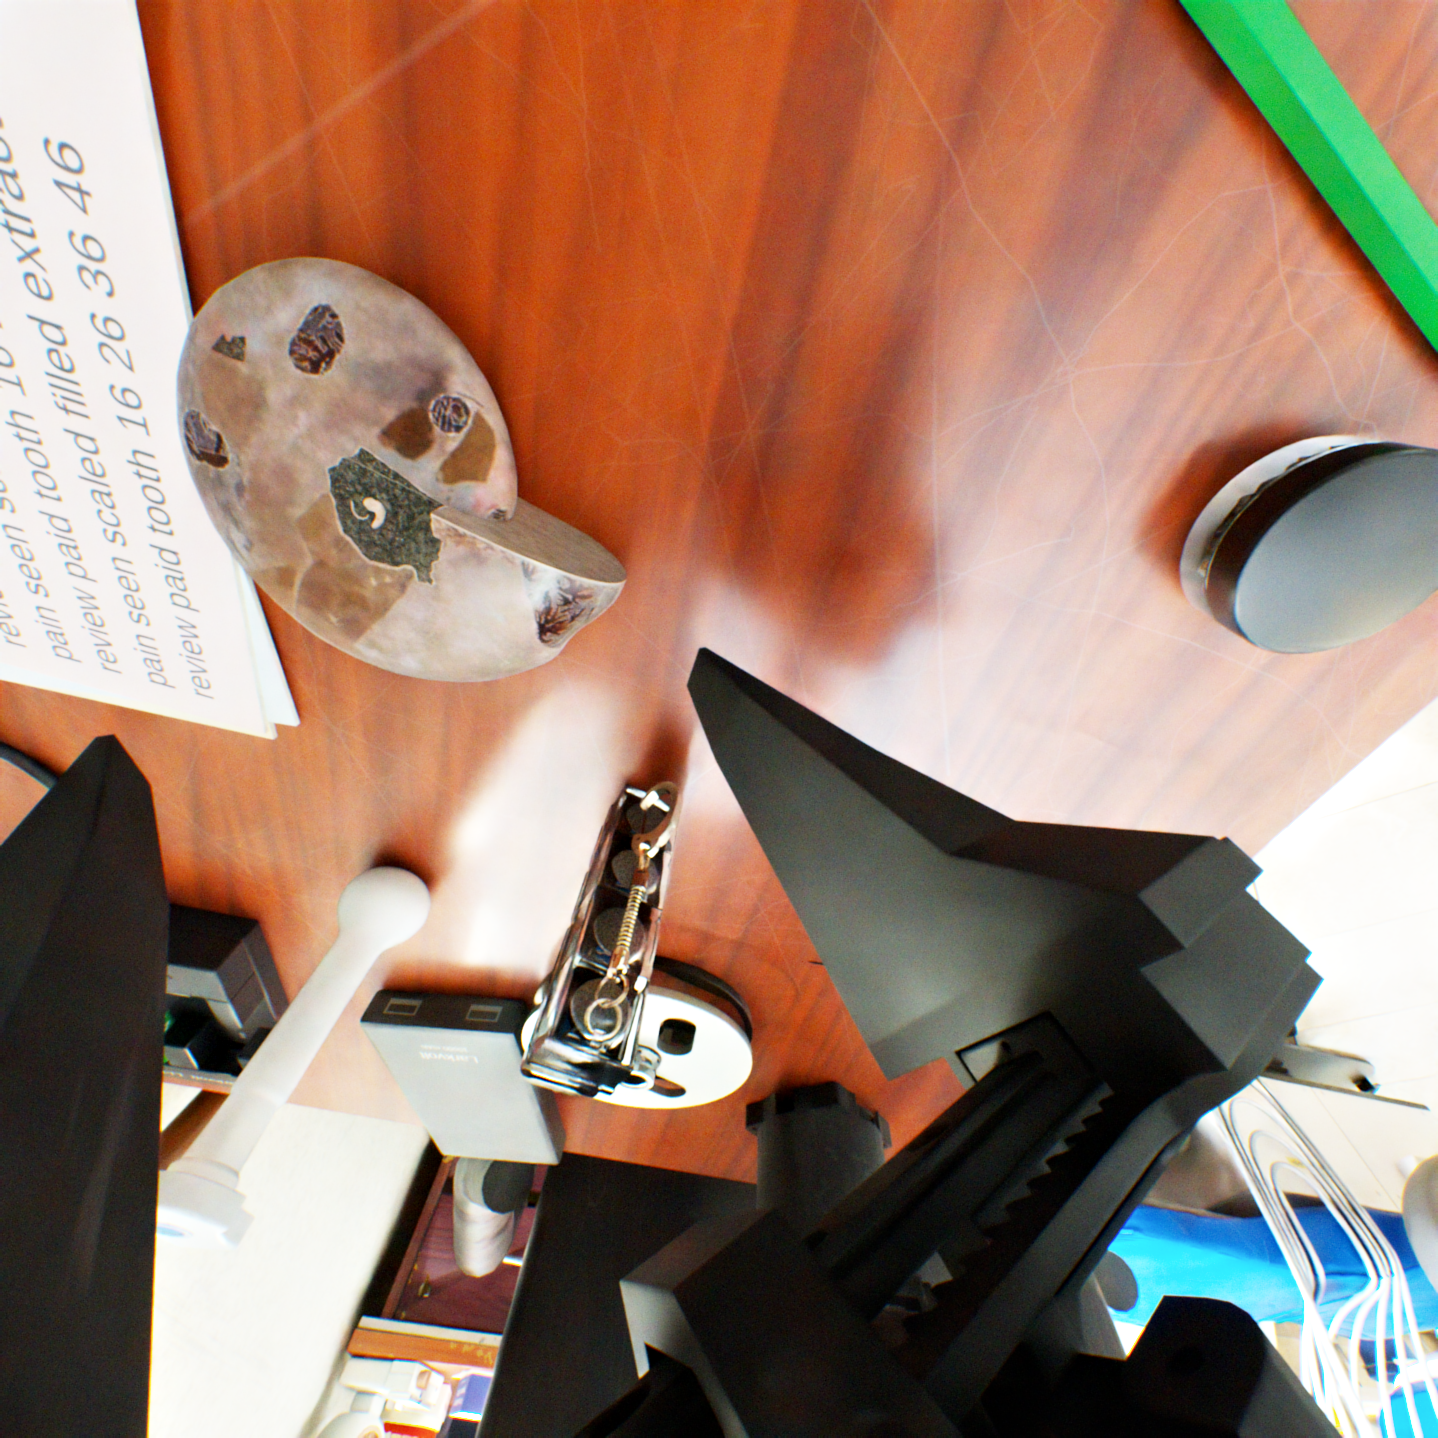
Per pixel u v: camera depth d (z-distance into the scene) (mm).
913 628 139
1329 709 144
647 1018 218
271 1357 620
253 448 108
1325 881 1186
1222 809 164
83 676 158
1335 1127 1337
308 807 188
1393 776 1029
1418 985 1357
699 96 90
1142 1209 1079
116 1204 54
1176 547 124
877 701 151
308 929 228
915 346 107
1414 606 111
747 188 96
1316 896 1212
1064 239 97
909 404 112
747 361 110
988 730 154
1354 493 100
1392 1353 2596
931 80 88
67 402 118
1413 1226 1112
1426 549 105
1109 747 155
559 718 161
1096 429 113
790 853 102
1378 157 85
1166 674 142
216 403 105
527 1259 402
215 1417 532
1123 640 137
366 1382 808
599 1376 361
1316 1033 1495
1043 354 107
